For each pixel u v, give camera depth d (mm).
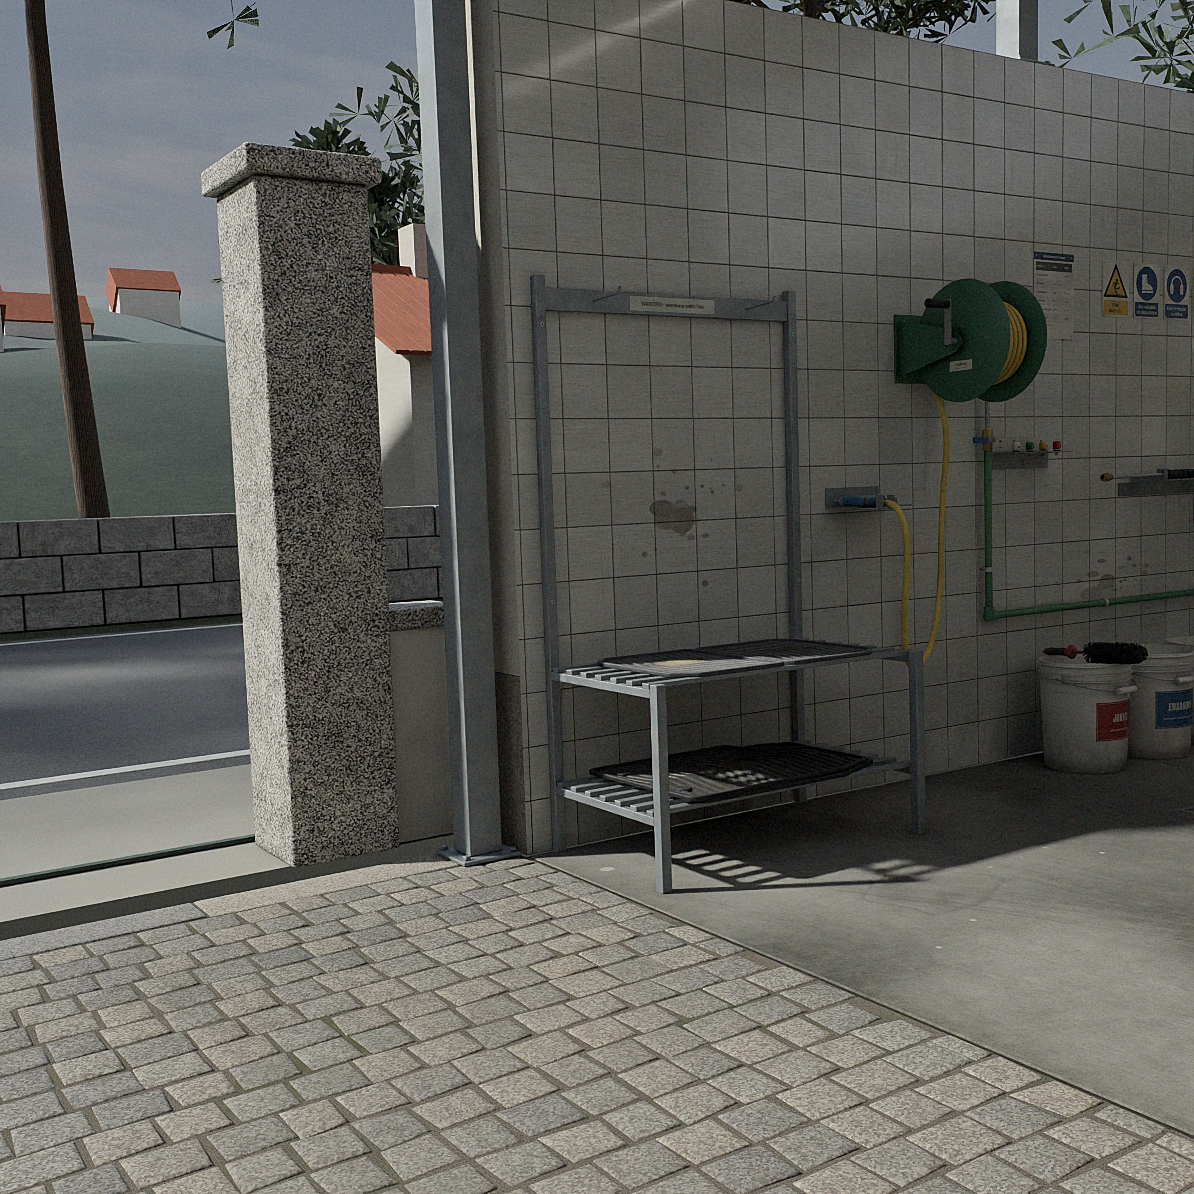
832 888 3351
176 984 2857
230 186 3685
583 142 3727
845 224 4264
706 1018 2572
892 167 4356
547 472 3682
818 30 4157
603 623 3845
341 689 3743
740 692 4135
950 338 4184
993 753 4771
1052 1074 2292
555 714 3738
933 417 4523
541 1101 2252
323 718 3719
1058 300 4819
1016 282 4702
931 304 4131
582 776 3835
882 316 4369
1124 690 4481
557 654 3731
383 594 3796
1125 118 4964
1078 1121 2128
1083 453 4947
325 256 3652
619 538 3860
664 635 3965
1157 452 5180
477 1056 2434
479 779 3710
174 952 3064
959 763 4680
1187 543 5313
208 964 2985
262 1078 2383
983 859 3563
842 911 3171
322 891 3487
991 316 4120
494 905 3310
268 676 3749
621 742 3902
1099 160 4901
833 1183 1958
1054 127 4761
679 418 3954
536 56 3631
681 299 3904
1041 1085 2251
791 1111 2193
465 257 3602
